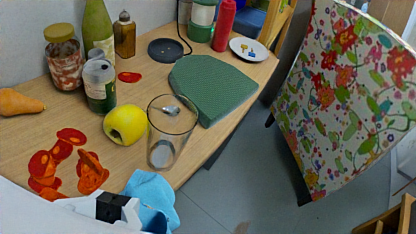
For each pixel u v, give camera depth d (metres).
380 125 0.330
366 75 0.455
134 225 0.071
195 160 0.317
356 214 0.388
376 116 0.362
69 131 0.369
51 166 0.288
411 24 0.559
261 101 1.465
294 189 0.757
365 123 0.410
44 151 0.311
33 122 0.392
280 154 1.008
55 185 0.269
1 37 0.438
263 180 0.880
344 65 0.591
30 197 0.074
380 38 0.397
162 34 0.729
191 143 0.351
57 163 0.302
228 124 0.382
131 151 0.343
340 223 0.410
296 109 0.902
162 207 0.234
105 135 0.375
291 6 1.052
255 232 0.608
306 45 0.882
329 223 0.454
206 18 0.630
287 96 1.009
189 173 0.296
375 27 0.425
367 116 0.409
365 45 0.475
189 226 0.725
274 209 0.692
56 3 0.502
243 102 0.415
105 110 0.404
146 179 0.283
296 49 1.130
